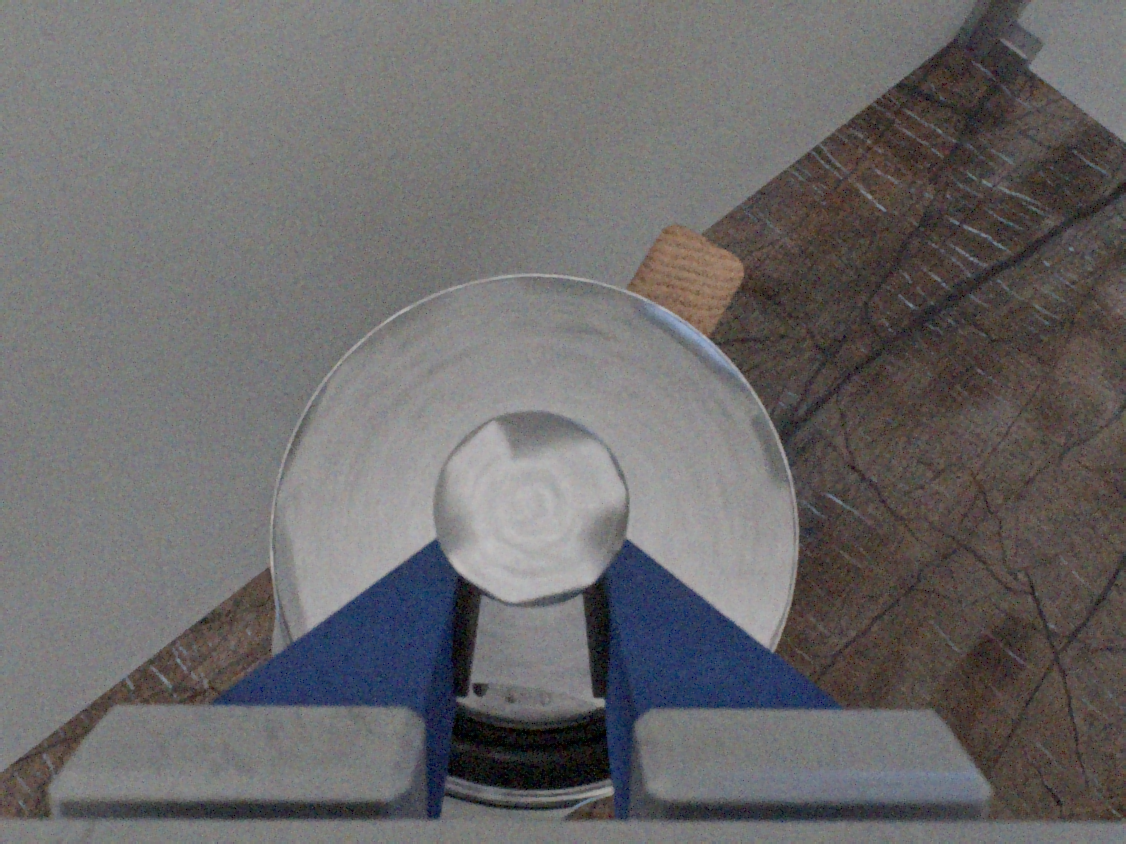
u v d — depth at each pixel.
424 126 0.312
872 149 0.712
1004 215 0.701
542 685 0.203
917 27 0.668
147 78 0.216
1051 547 0.584
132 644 0.454
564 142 0.396
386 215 0.335
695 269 0.228
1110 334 0.665
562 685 0.203
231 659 0.489
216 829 0.063
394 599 0.118
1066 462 0.613
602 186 0.461
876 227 0.679
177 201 0.253
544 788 0.202
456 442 0.211
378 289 0.371
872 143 0.714
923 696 0.532
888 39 0.637
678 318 0.218
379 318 0.391
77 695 0.451
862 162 0.704
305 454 0.210
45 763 0.457
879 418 0.608
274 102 0.252
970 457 0.605
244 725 0.078
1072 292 0.677
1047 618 0.563
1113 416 0.634
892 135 0.721
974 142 0.730
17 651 0.374
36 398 0.270
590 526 0.122
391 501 0.208
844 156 0.705
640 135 0.449
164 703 0.476
